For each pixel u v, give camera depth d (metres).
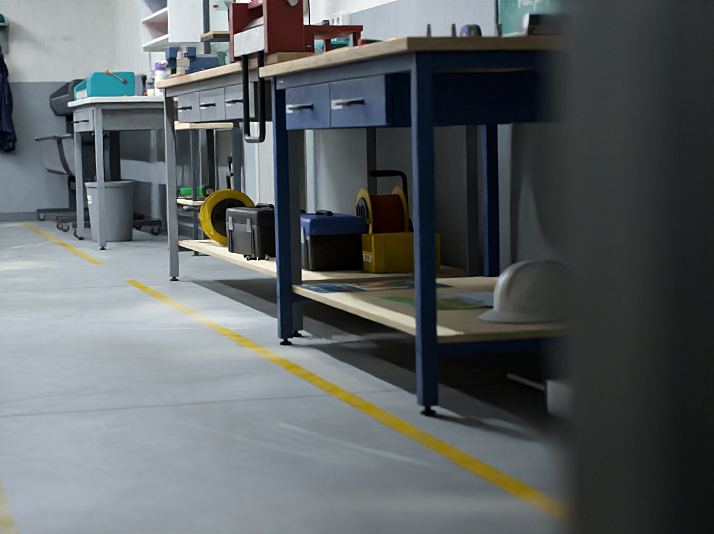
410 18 6.141
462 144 5.397
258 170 8.715
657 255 0.412
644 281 0.494
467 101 3.921
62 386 4.290
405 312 4.225
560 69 0.579
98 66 13.790
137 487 3.014
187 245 7.233
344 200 7.129
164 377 4.414
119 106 9.708
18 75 13.614
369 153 6.474
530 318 3.921
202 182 9.870
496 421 3.626
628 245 0.532
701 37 0.385
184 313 6.040
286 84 4.853
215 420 3.718
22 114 13.644
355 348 4.935
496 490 2.923
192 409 3.877
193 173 9.011
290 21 5.157
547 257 4.963
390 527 2.663
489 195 5.199
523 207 5.133
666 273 0.408
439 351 3.727
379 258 5.438
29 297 6.812
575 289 0.574
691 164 0.393
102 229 9.724
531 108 3.968
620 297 0.539
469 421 3.634
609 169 0.543
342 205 7.164
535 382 4.083
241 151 9.135
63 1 13.675
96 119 9.671
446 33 5.759
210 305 6.319
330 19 7.067
